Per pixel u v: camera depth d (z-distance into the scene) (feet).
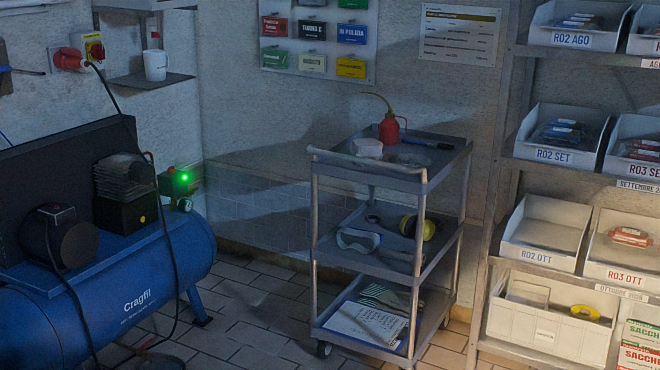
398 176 6.743
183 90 9.524
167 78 8.244
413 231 7.786
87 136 7.471
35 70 7.221
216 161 10.139
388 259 7.276
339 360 8.046
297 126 9.163
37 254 6.835
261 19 8.806
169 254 7.944
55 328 6.517
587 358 6.950
